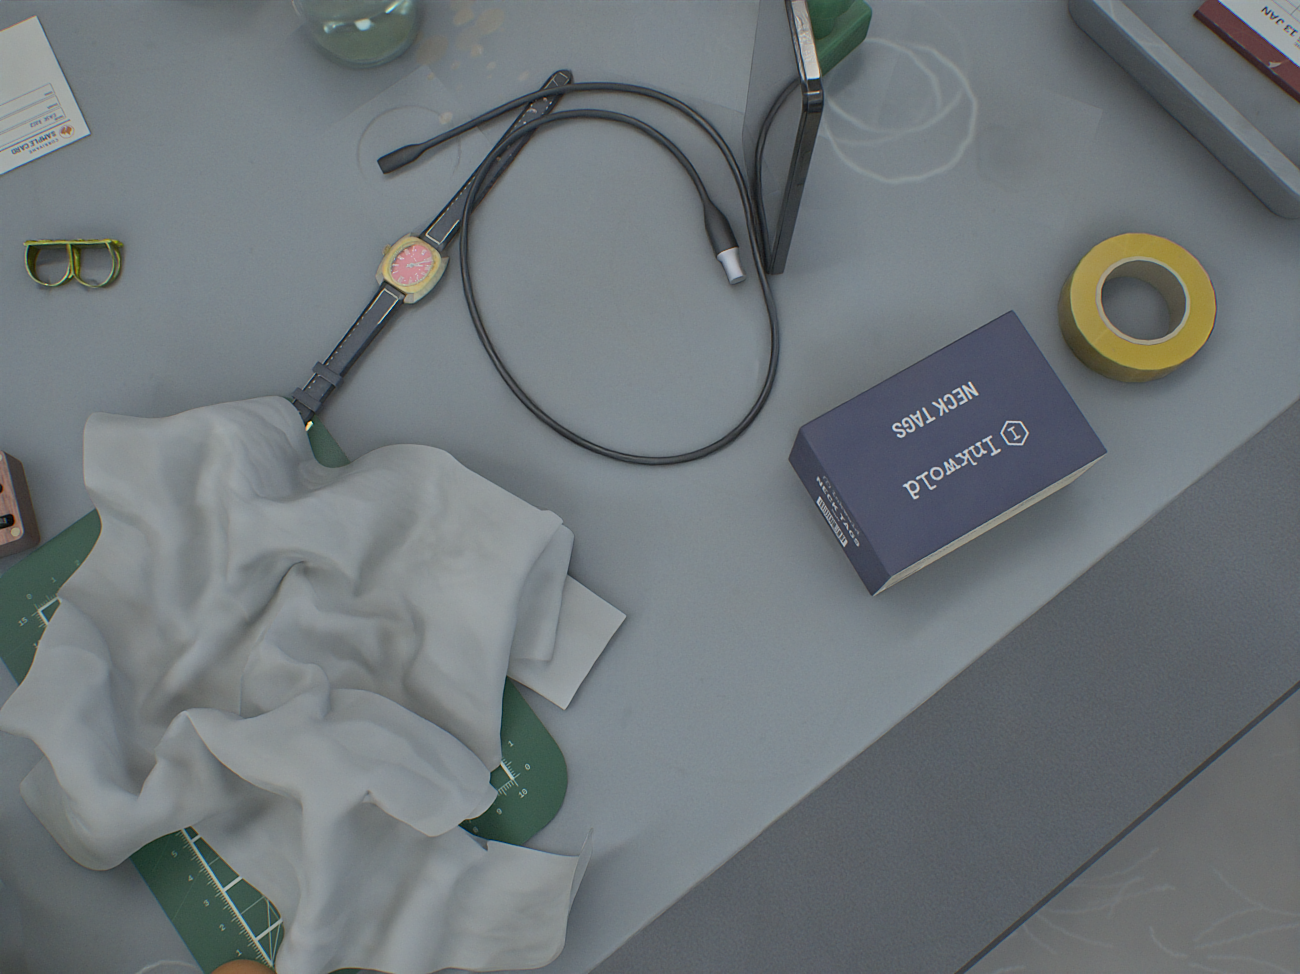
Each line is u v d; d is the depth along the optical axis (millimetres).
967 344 573
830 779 1421
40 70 660
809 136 501
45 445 616
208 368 624
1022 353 572
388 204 644
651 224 641
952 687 1444
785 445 615
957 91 657
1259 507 1490
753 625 595
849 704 586
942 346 626
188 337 628
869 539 553
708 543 604
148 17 669
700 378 622
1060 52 662
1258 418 617
